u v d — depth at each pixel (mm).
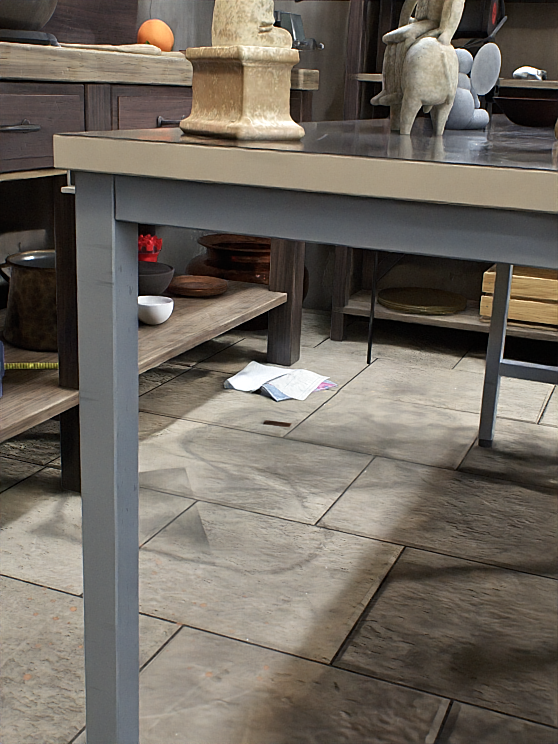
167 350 2151
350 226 586
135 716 800
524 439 2336
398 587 1614
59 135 645
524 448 2276
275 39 681
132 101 1820
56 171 1664
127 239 675
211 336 2353
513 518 1897
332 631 1474
